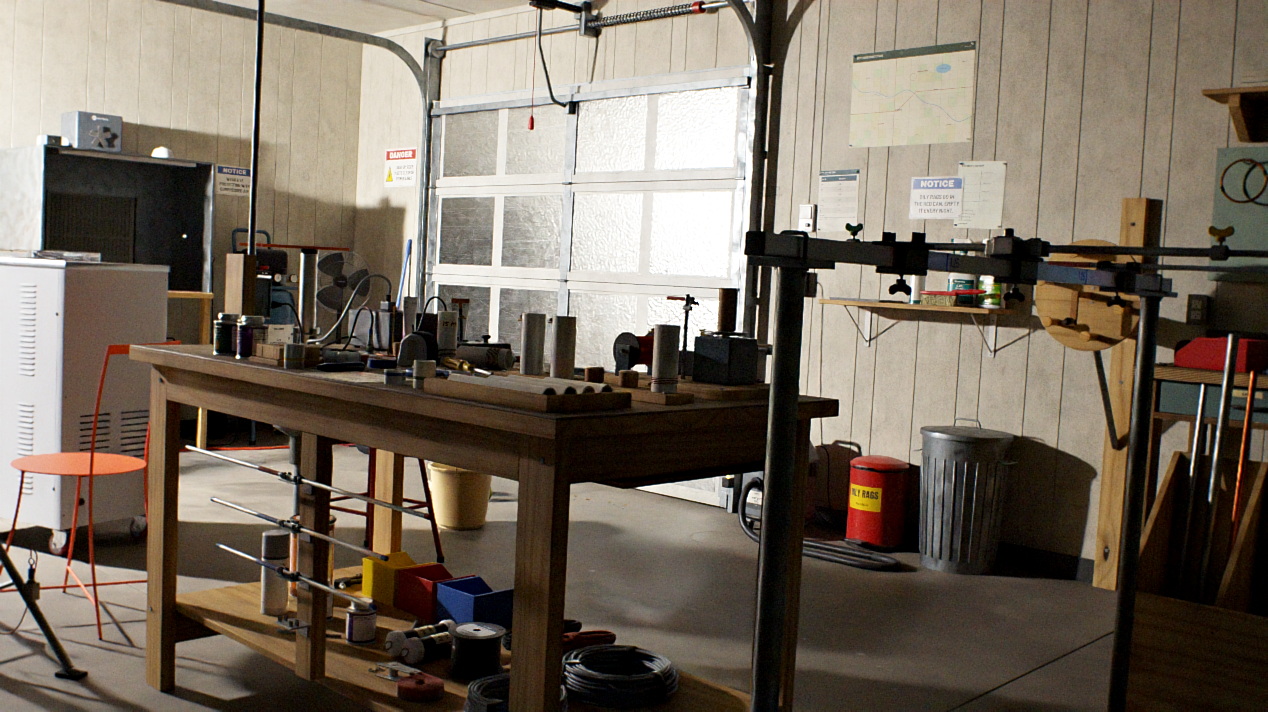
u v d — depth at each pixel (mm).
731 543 5004
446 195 7256
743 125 5666
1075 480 4634
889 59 5186
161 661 2911
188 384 2787
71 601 3634
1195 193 4310
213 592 3056
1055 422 4689
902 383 5163
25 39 6387
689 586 4250
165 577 2902
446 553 4556
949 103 4990
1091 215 4579
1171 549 2762
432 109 7277
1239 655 2399
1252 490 2591
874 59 5238
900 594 4283
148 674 2960
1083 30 4589
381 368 2610
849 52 5328
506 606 2875
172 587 2917
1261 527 2618
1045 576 4674
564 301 6530
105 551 4281
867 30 5262
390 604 3029
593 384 2060
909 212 5130
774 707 1382
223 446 6896
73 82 6596
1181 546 2706
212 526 4792
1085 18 4583
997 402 4858
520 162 6784
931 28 5044
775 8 5607
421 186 7338
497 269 6914
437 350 2687
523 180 6751
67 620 3442
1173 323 4370
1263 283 4153
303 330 3586
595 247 6374
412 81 7573
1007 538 4833
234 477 5918
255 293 3074
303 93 7664
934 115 5039
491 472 2027
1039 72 4716
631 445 2084
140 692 2904
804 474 2438
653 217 6084
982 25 4882
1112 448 4475
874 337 5257
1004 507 4841
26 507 4179
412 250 7587
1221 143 4244
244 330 2662
